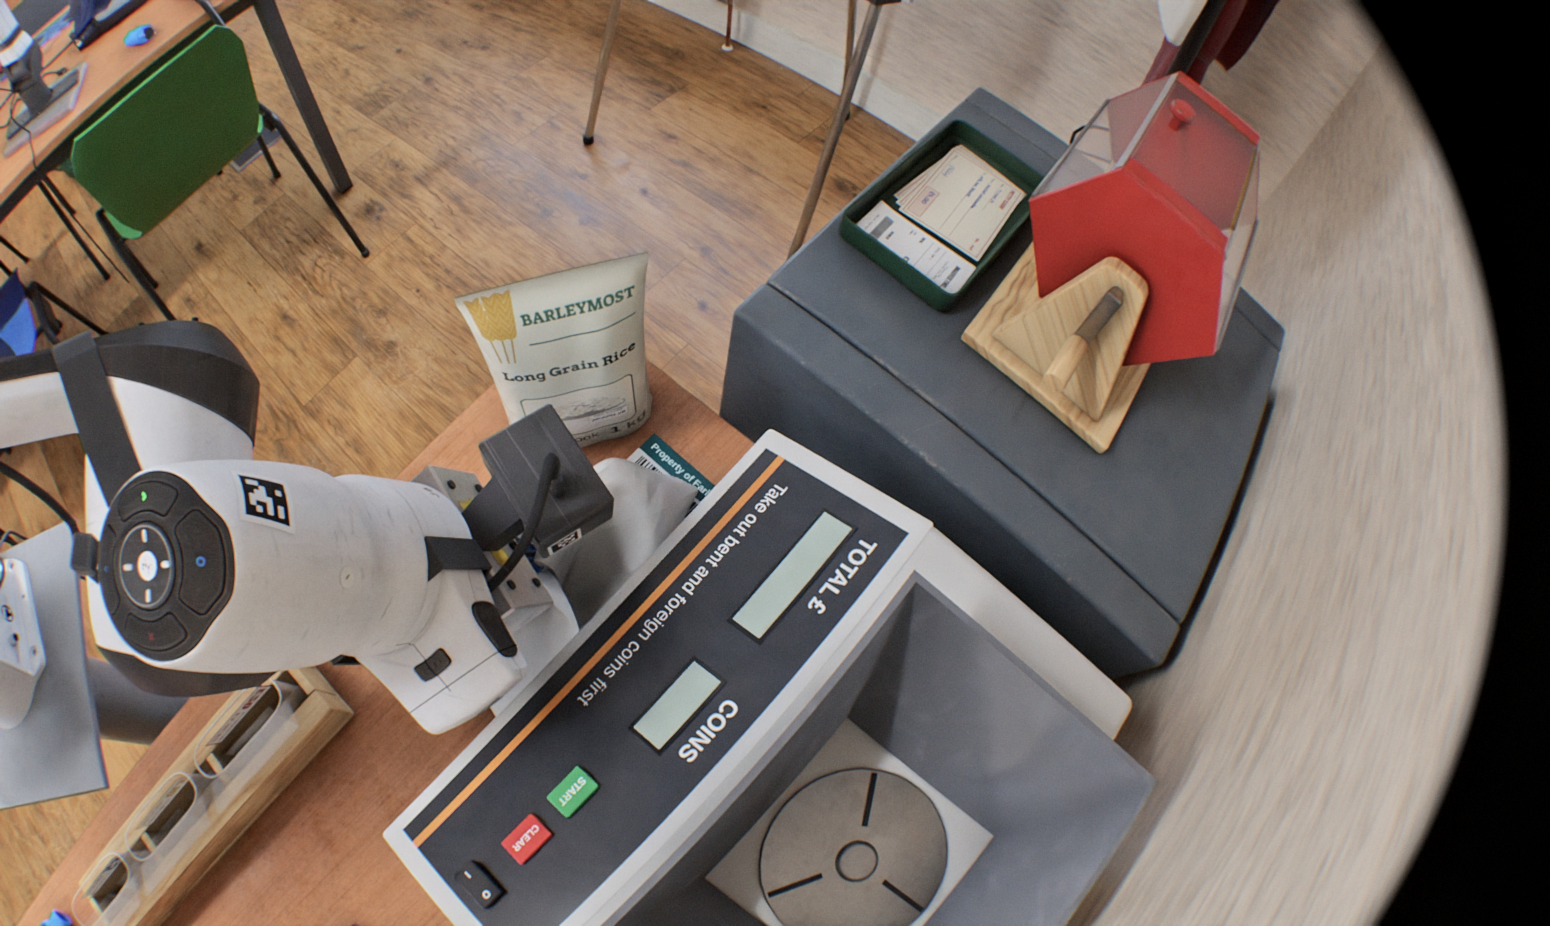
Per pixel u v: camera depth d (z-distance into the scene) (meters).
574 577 0.576
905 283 0.619
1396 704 0.237
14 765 0.590
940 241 0.644
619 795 0.380
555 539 0.387
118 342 0.277
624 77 1.901
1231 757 0.376
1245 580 0.517
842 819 0.361
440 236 1.684
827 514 0.445
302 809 0.515
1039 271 0.523
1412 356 0.377
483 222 1.698
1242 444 0.576
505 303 0.466
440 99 1.880
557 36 1.985
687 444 0.635
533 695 0.426
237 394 0.319
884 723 0.369
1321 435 0.504
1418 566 0.275
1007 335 0.577
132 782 0.510
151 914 0.432
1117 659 0.548
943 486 0.575
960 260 0.633
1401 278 0.437
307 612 0.253
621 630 0.437
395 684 0.350
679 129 1.817
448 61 1.951
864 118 1.852
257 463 0.263
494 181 1.749
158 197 1.097
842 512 0.445
